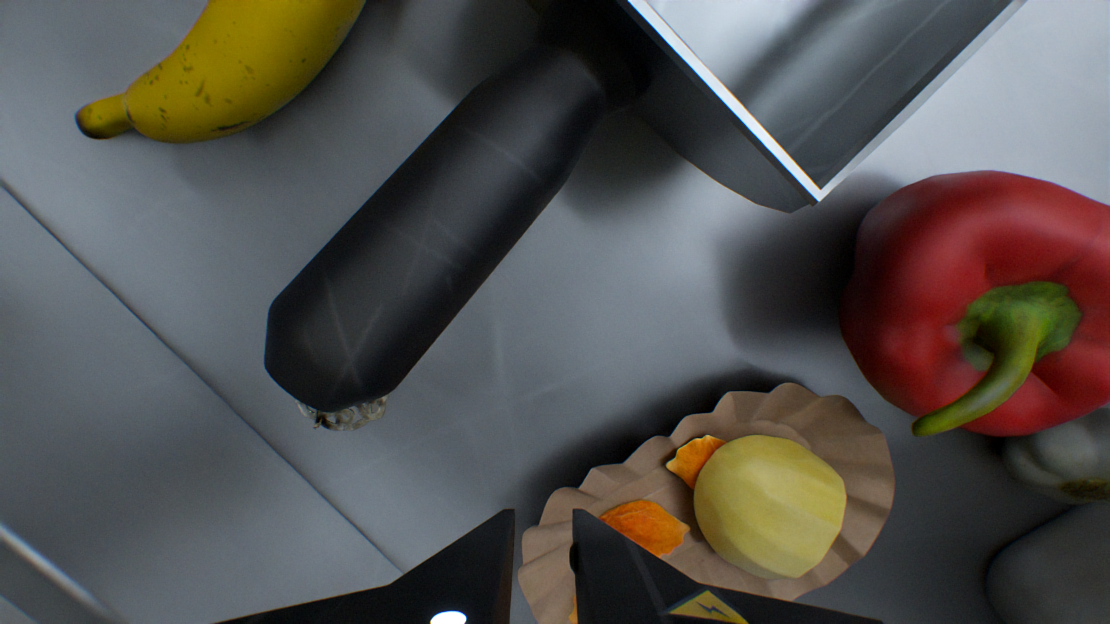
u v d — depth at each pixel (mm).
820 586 229
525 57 132
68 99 191
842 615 71
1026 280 148
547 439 231
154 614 153
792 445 219
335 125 195
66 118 193
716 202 203
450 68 190
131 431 181
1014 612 233
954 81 192
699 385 224
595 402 226
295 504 220
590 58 130
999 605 243
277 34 152
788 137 168
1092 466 197
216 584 173
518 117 125
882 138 118
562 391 225
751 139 116
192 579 168
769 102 180
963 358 161
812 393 205
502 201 127
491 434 230
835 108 161
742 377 224
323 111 193
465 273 129
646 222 205
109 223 204
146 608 153
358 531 241
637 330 217
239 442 216
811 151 155
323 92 191
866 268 168
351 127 195
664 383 224
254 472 213
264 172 199
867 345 166
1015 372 139
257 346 218
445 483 236
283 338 120
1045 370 156
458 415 227
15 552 138
